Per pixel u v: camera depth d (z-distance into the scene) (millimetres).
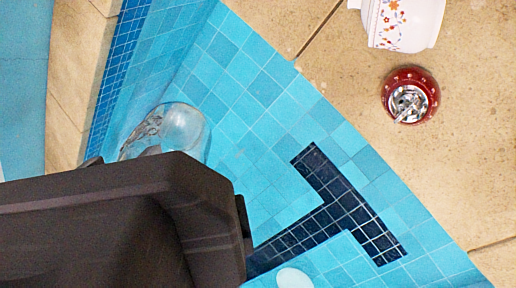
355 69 451
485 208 382
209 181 99
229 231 88
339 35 446
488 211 380
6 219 91
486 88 332
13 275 61
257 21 531
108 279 57
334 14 440
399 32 309
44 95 1313
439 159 409
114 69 1078
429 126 404
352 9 417
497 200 367
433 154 413
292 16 485
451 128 382
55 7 964
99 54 913
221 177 107
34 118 1381
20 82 1138
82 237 73
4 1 824
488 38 311
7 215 94
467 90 350
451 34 339
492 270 402
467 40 328
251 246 108
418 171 439
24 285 57
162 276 70
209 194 92
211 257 91
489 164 360
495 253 391
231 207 93
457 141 382
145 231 74
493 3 294
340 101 489
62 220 83
